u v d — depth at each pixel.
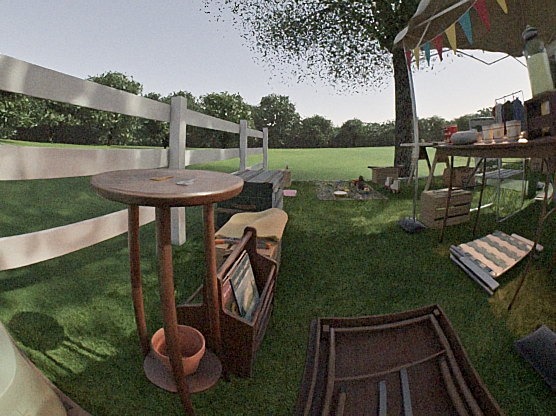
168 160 1.588
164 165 1.538
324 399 0.224
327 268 1.106
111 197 0.259
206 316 0.473
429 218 1.403
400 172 6.072
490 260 0.464
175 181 0.348
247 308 0.634
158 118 1.498
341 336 0.539
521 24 0.959
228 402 0.280
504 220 0.805
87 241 0.861
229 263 0.586
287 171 3.910
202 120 2.148
